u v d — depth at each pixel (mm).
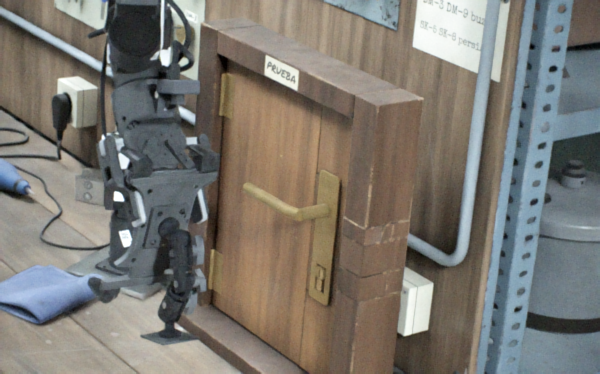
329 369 1949
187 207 1773
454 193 1939
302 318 2007
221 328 2124
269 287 2058
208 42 2055
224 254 2136
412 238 1999
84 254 2370
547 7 1827
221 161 2104
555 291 2208
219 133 2092
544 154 1911
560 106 1935
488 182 1885
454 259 1933
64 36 2714
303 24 2139
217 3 2305
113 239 2284
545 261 2198
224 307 2158
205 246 2147
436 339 2014
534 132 1886
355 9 2039
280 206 1907
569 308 2215
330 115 1887
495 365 2005
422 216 1997
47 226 2459
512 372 2023
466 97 1892
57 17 2724
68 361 2048
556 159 4259
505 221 1946
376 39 2015
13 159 2725
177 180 1752
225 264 2138
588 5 2064
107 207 2258
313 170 1934
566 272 2195
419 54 1951
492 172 1876
